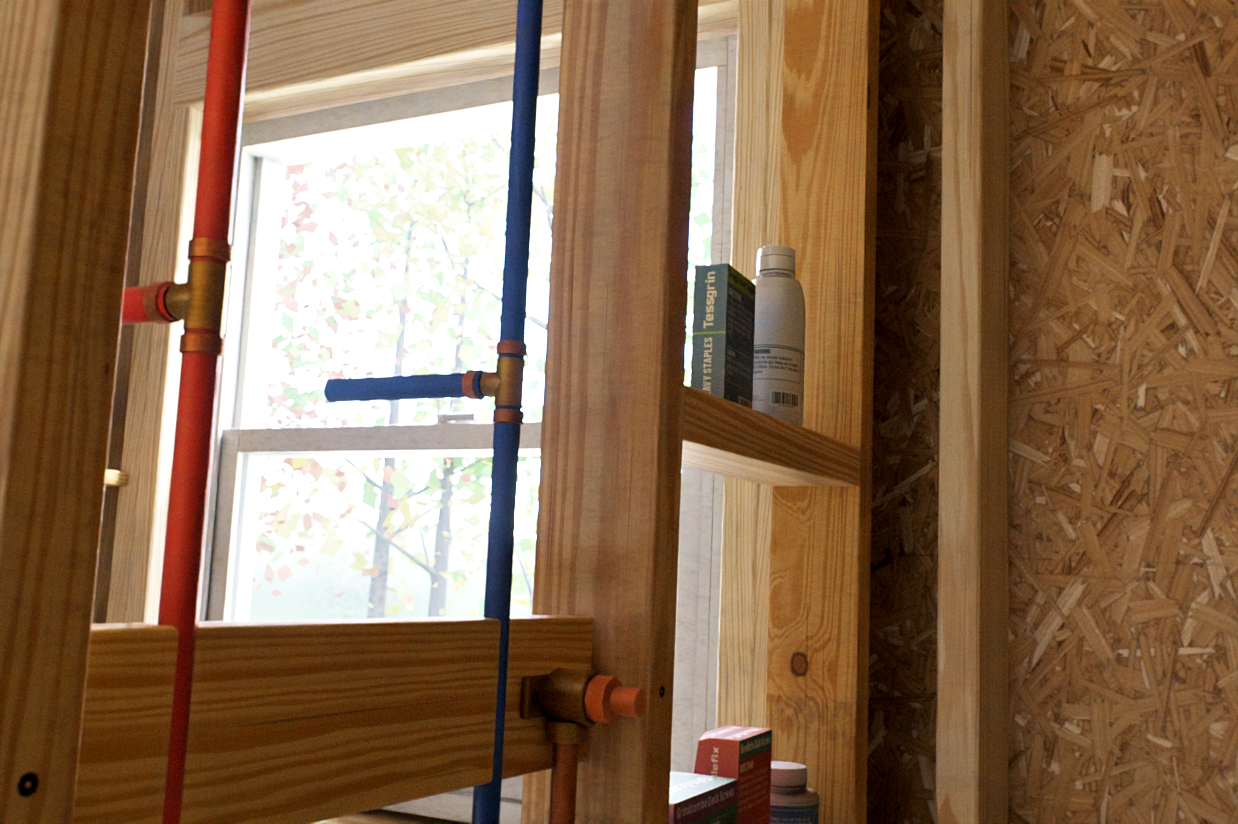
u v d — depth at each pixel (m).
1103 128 1.265
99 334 0.414
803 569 1.166
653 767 0.765
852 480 1.132
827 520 1.161
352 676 0.581
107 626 0.471
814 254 1.204
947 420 1.160
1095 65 1.277
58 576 0.398
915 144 1.358
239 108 0.525
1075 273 1.259
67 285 0.403
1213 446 1.177
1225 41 1.221
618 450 0.794
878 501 1.324
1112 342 1.233
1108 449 1.221
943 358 1.169
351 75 1.584
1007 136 1.296
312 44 1.621
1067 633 1.217
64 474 0.401
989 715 1.153
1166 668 1.171
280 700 0.539
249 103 1.697
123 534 1.666
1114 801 1.177
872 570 1.317
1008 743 1.229
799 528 1.173
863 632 1.149
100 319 0.414
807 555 1.166
